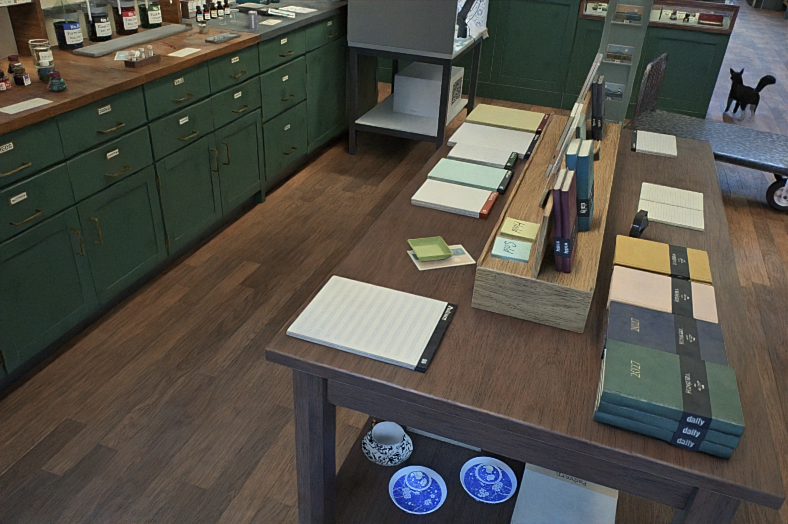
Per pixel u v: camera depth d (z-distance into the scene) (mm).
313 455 1337
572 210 1257
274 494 1856
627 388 1024
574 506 1432
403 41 3683
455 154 2012
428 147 4363
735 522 1850
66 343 2394
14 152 1920
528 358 1190
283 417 2121
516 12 5060
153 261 2667
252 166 3277
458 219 1672
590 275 1266
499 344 1223
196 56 2618
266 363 2352
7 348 2054
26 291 2084
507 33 5159
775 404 2294
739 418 977
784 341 2627
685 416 987
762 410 1099
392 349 1176
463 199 1739
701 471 976
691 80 4855
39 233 2075
